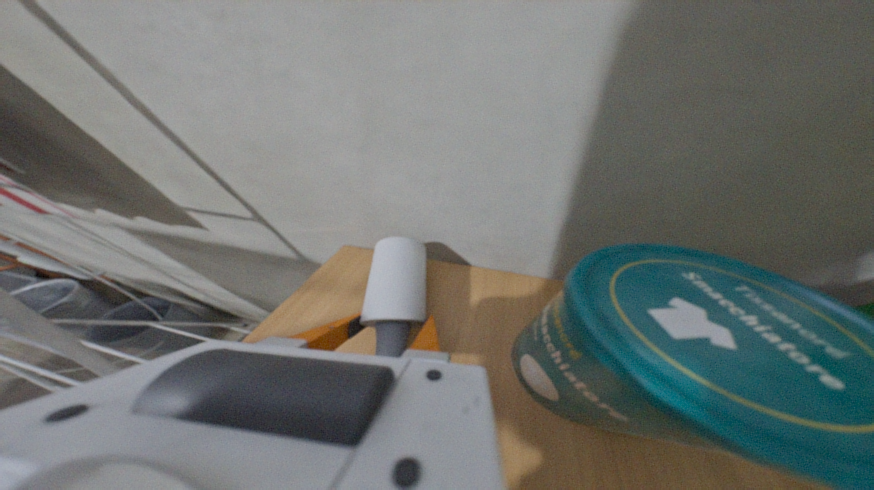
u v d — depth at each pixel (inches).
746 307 3.45
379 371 2.59
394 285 6.89
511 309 8.70
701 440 2.74
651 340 3.00
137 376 3.00
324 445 2.02
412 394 2.78
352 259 10.78
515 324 8.19
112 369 10.16
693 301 3.52
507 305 8.85
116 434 2.08
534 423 5.91
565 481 5.09
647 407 2.92
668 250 4.49
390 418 2.37
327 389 2.32
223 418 2.21
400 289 6.83
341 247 11.50
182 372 2.56
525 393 6.46
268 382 2.41
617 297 3.56
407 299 6.70
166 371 2.58
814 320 3.29
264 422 2.15
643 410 3.02
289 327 7.95
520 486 5.02
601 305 3.43
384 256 7.73
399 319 6.34
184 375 2.53
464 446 2.05
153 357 37.83
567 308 3.63
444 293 9.26
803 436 2.23
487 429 2.26
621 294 3.61
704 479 5.15
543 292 9.39
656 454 5.48
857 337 3.09
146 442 2.00
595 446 5.57
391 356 6.13
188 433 2.11
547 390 5.15
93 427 2.15
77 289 37.63
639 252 4.48
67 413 2.25
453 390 2.89
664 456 5.45
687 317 3.29
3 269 43.37
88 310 38.87
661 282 3.83
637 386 2.65
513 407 6.19
